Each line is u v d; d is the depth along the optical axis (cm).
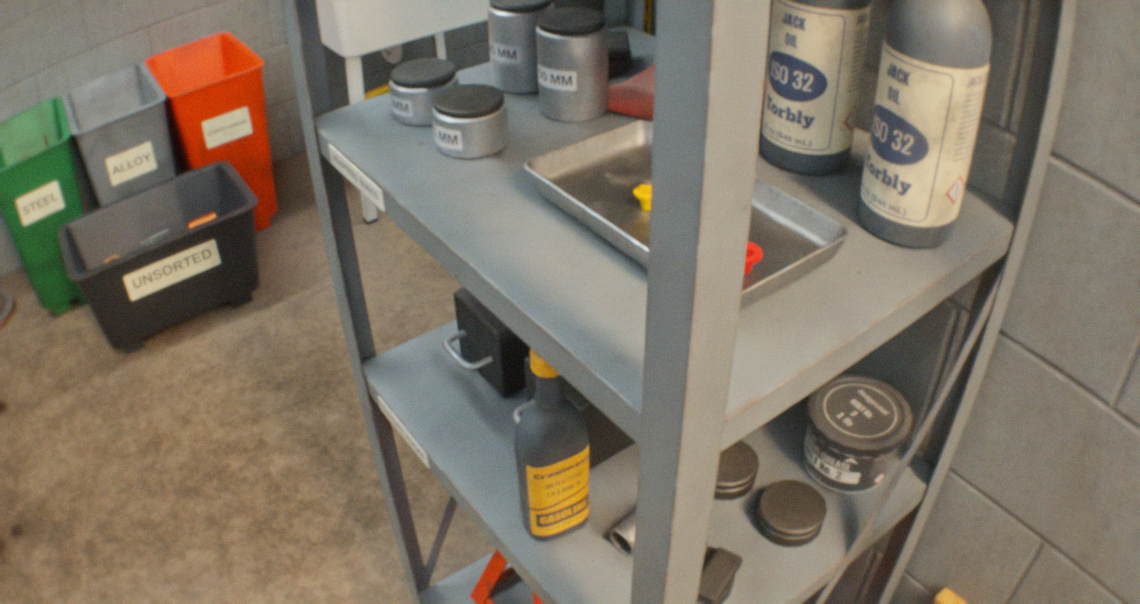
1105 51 58.8
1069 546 79.2
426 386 104.5
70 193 201.0
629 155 77.2
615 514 88.4
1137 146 59.5
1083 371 72.4
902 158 62.2
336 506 166.7
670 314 45.4
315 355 203.8
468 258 66.3
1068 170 67.0
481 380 105.2
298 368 200.1
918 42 56.8
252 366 200.7
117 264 186.3
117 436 180.6
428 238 70.7
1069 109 64.6
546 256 66.3
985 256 67.6
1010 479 84.6
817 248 64.9
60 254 207.5
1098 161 63.8
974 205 71.8
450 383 104.9
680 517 54.0
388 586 151.4
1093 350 70.7
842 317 59.7
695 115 37.9
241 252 208.5
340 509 166.0
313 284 227.1
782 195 67.3
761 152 79.4
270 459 176.6
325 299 221.6
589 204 70.5
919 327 89.2
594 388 56.5
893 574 99.4
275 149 281.7
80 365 200.5
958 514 93.1
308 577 152.4
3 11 192.7
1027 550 85.0
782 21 69.3
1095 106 62.0
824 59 68.7
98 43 223.6
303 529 161.7
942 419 88.5
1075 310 71.3
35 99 217.1
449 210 72.0
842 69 69.4
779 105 73.4
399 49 253.0
